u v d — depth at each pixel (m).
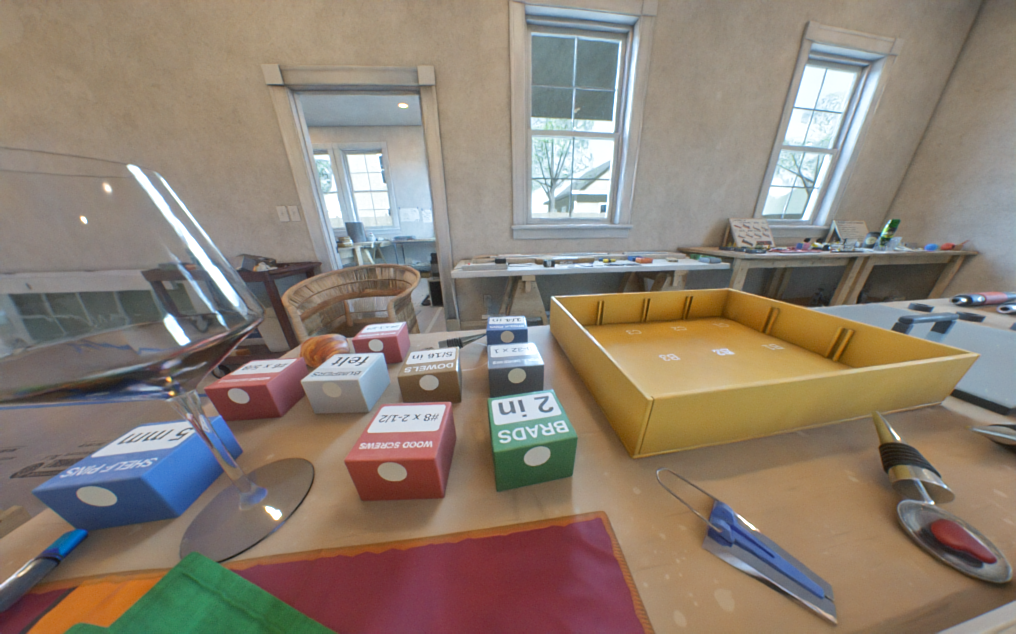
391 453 0.155
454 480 0.181
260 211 1.699
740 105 1.811
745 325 0.438
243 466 0.191
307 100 3.459
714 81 1.730
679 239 2.171
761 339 0.381
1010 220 1.700
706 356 0.336
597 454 0.200
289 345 1.629
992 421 0.209
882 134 2.022
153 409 1.392
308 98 3.408
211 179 1.589
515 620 0.111
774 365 0.308
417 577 0.127
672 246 2.189
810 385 0.189
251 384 0.228
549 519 0.153
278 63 1.416
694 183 1.999
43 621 0.106
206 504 0.162
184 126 1.465
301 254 1.842
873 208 2.295
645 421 0.177
